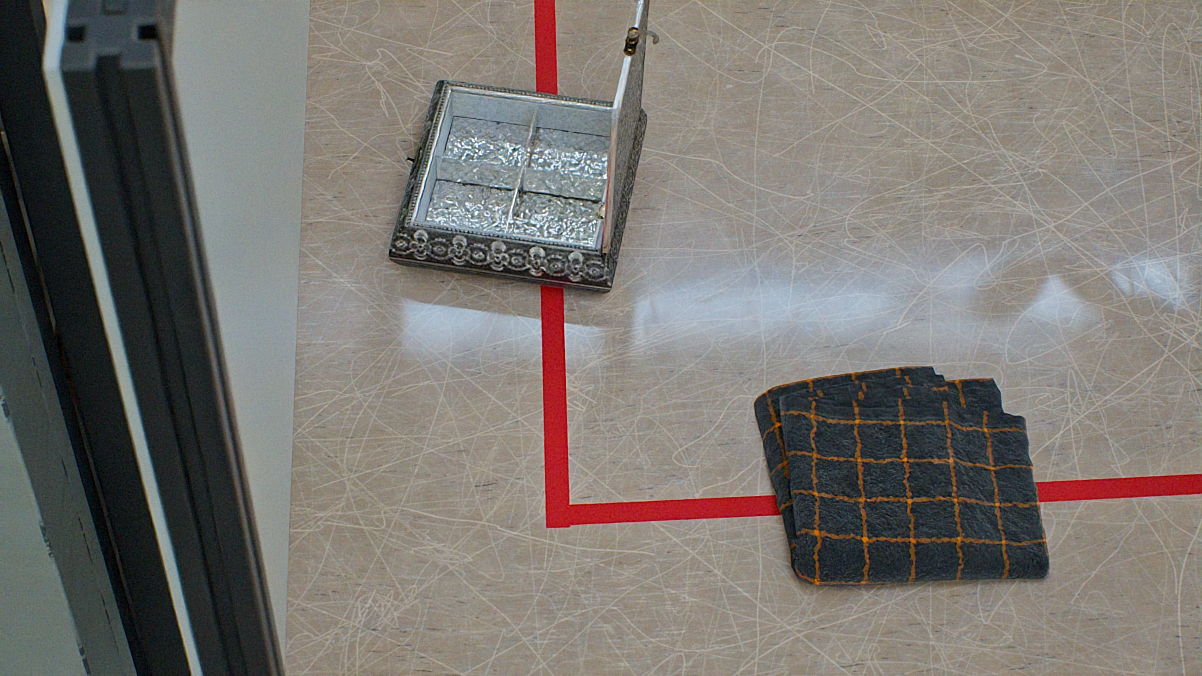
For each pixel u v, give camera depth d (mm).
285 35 2078
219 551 1331
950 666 1930
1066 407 2074
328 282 2146
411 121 2254
